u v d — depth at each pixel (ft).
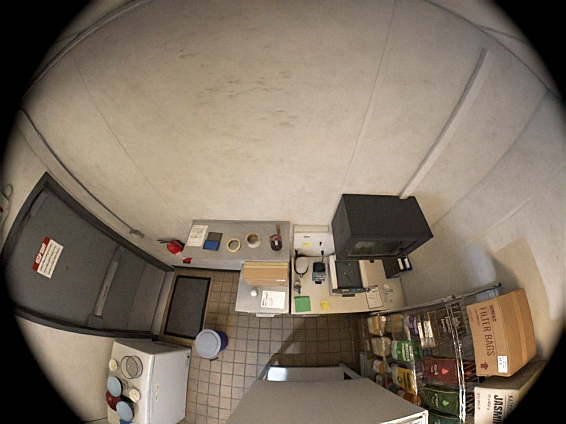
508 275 1.978
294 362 5.912
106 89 1.427
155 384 3.455
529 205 1.655
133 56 1.217
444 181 2.838
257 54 1.432
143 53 1.225
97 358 2.985
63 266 2.845
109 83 1.378
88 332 2.992
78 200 3.272
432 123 1.937
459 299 2.985
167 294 7.234
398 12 0.982
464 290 2.979
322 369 5.210
